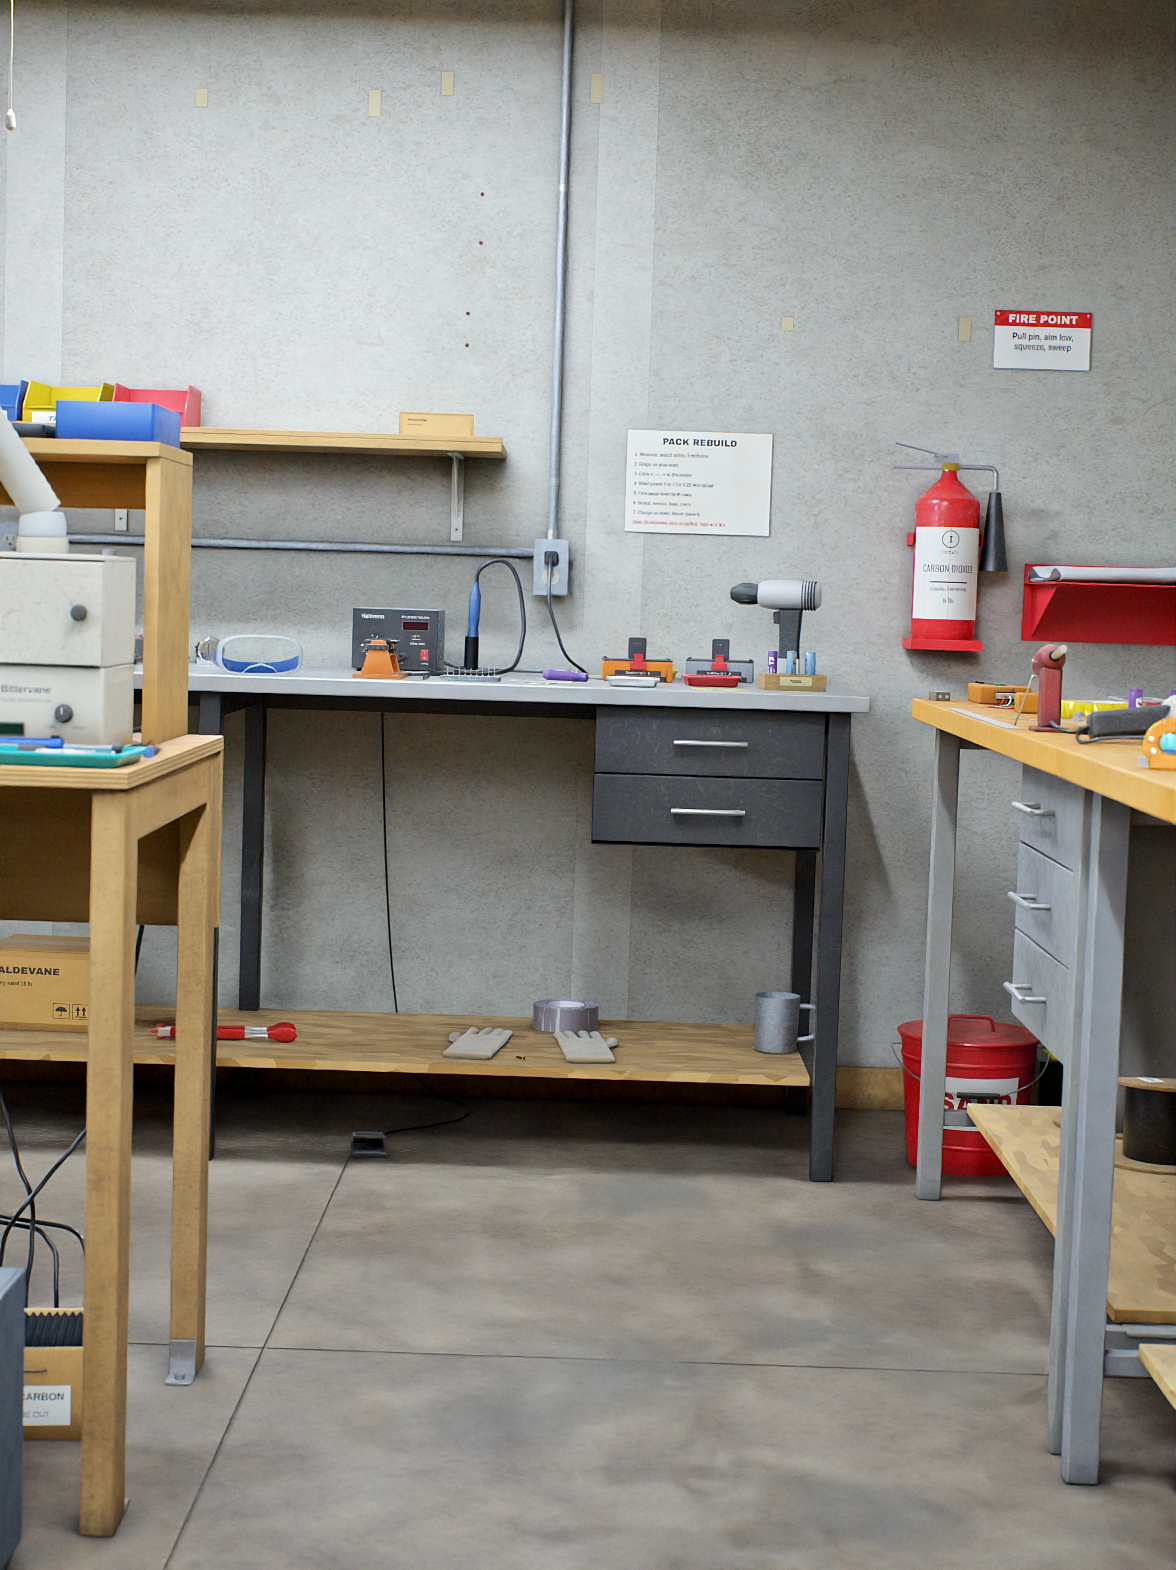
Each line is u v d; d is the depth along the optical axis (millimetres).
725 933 5203
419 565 5150
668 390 5118
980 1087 4613
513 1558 2737
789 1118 5102
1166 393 5110
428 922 5207
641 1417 3219
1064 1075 3119
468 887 5201
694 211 5090
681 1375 3398
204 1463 3000
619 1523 2850
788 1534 2833
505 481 5135
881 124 5073
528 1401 3268
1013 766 5171
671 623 5155
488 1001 5219
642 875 5196
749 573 5146
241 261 5106
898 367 5111
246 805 5101
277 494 5141
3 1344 2550
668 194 5088
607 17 5061
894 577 5144
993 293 5098
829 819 4503
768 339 5109
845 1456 3098
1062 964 3198
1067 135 5072
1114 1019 2979
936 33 5059
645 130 5078
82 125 5087
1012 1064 4624
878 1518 2891
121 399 5016
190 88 5080
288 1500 2888
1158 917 3119
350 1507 2872
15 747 2771
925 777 5175
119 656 2968
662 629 5156
